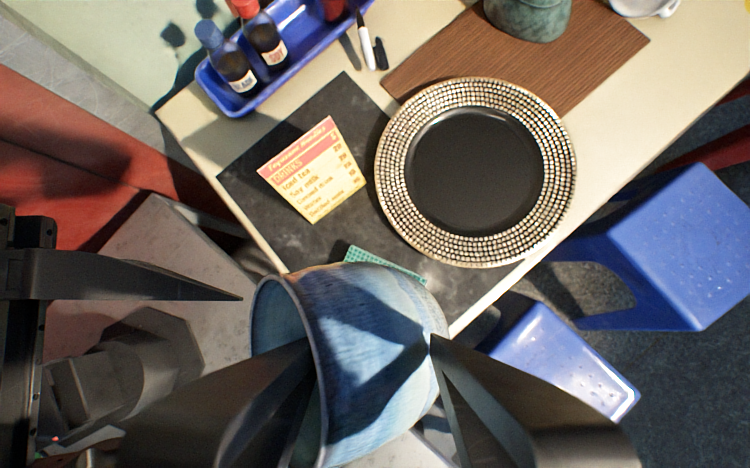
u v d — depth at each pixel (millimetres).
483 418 84
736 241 696
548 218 463
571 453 61
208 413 67
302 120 536
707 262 695
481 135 500
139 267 139
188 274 608
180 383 569
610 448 62
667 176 769
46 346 610
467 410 107
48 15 416
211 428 64
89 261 131
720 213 708
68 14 428
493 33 529
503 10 495
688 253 701
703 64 496
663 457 1037
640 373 1080
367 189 508
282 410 107
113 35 478
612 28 513
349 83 539
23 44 383
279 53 513
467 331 1147
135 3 466
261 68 558
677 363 1076
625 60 503
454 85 504
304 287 132
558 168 472
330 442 113
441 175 496
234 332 584
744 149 908
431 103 505
